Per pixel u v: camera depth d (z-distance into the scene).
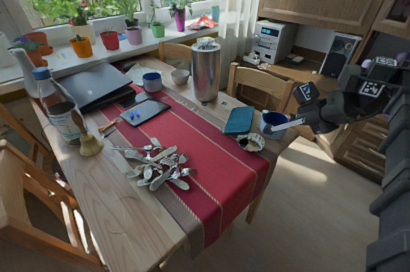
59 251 0.529
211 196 0.554
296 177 1.512
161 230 0.488
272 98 1.860
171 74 1.039
